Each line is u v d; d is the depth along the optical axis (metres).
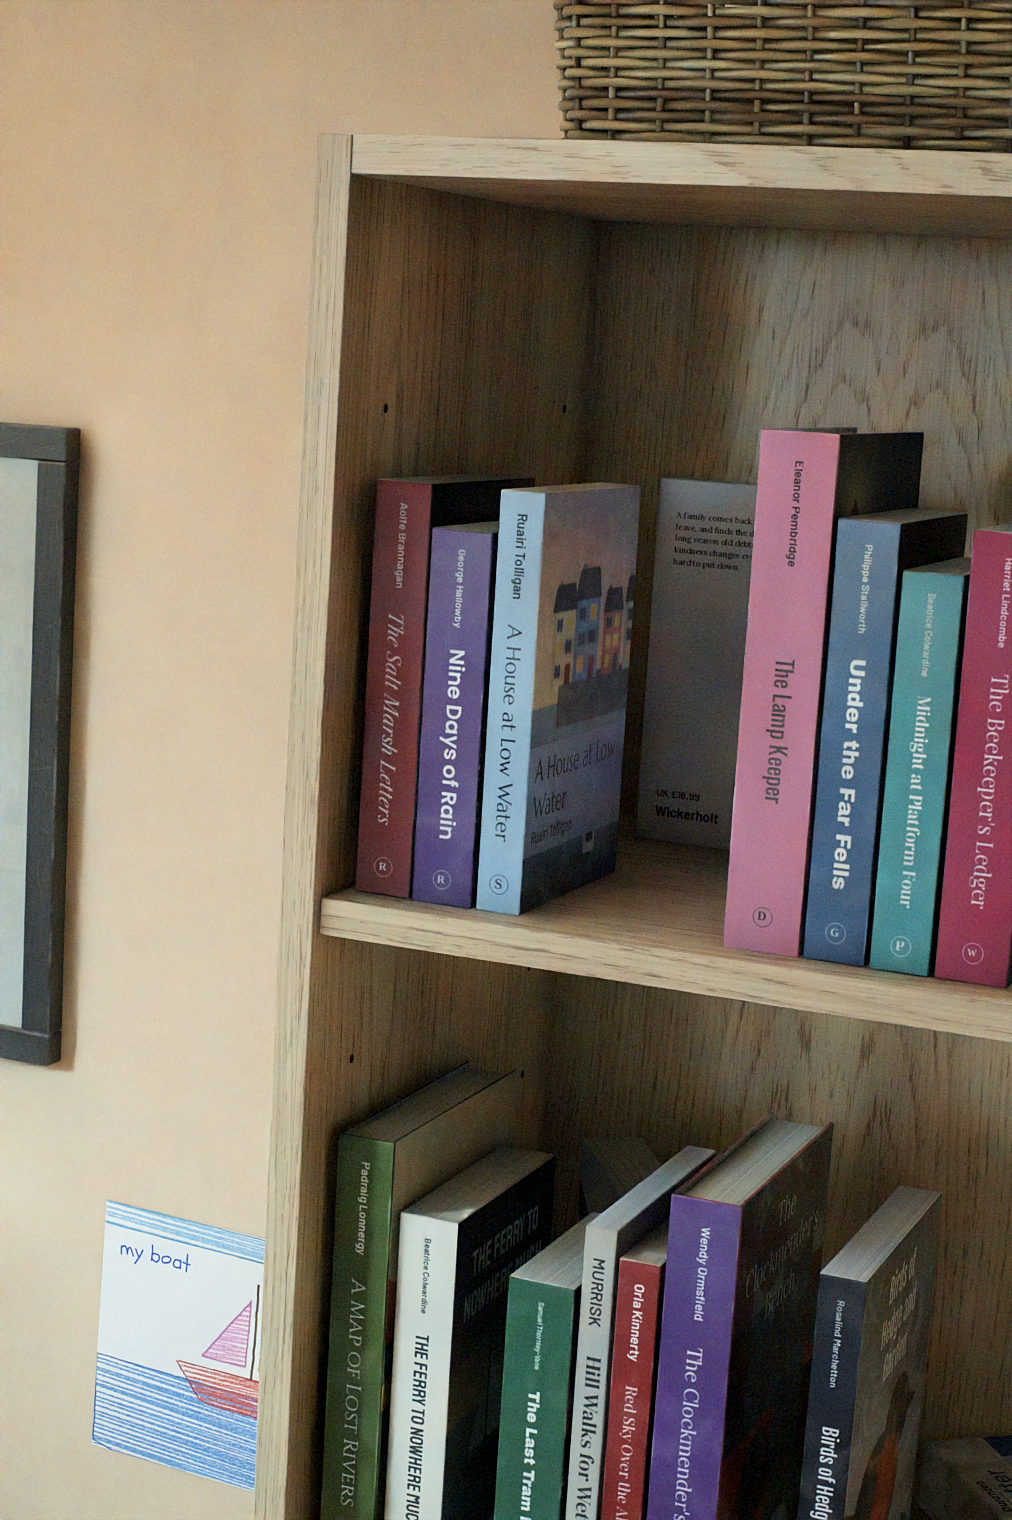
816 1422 1.186
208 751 1.647
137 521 1.646
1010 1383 1.454
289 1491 1.275
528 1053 1.511
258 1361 1.689
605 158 1.120
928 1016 1.119
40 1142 1.736
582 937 1.178
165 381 1.625
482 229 1.311
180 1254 1.702
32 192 1.646
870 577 1.126
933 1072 1.449
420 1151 1.283
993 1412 1.460
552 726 1.223
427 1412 1.270
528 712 1.198
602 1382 1.230
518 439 1.387
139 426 1.637
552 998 1.535
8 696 1.686
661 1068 1.513
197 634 1.639
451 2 1.519
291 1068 1.239
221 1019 1.668
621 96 1.176
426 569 1.211
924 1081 1.452
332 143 1.170
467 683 1.206
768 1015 1.483
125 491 1.647
